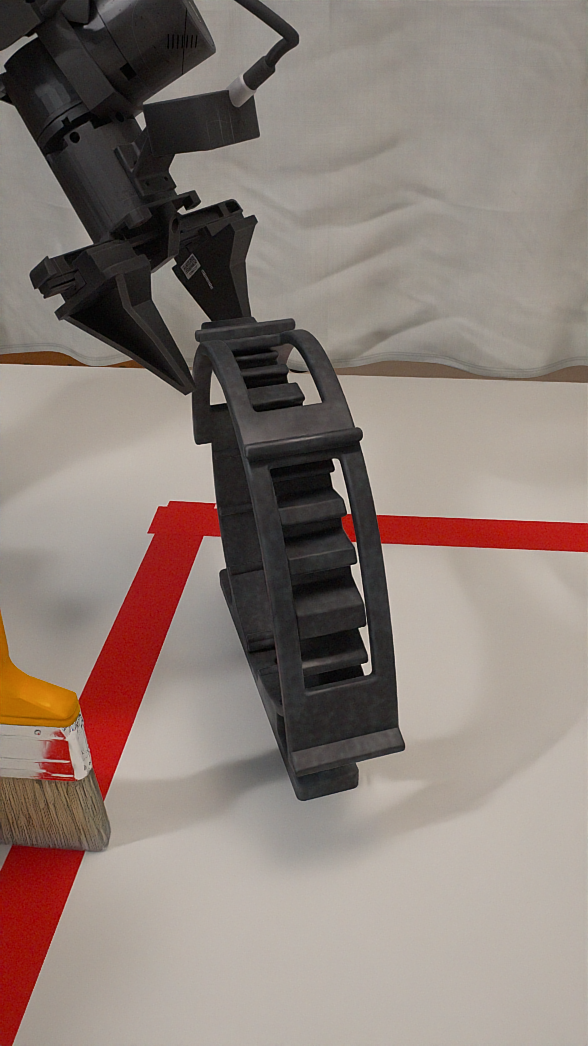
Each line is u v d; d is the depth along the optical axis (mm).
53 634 595
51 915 425
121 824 467
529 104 777
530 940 410
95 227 501
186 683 554
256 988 394
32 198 898
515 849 450
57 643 588
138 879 440
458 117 808
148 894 433
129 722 527
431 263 890
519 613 603
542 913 421
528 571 642
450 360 938
